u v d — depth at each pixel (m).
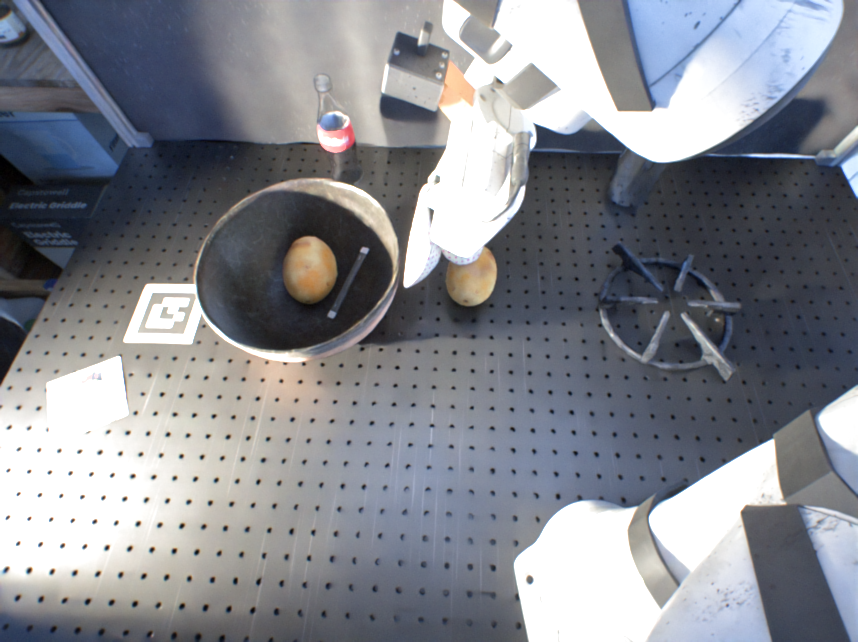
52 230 1.304
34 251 1.711
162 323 0.605
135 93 0.695
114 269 0.647
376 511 0.493
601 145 0.740
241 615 0.450
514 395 0.554
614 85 0.176
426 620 0.446
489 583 0.461
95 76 0.668
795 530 0.158
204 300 0.500
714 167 0.732
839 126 0.689
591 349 0.582
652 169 0.617
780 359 0.574
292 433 0.534
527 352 0.581
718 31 0.156
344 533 0.483
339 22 0.590
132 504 0.499
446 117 0.710
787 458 0.194
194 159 0.751
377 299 0.590
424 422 0.539
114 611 0.452
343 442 0.529
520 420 0.539
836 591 0.138
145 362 0.579
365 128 0.739
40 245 1.369
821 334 0.590
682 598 0.171
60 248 1.381
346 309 0.608
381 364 0.575
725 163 0.736
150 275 0.642
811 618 0.133
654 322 0.600
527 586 0.452
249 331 0.553
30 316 1.377
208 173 0.735
